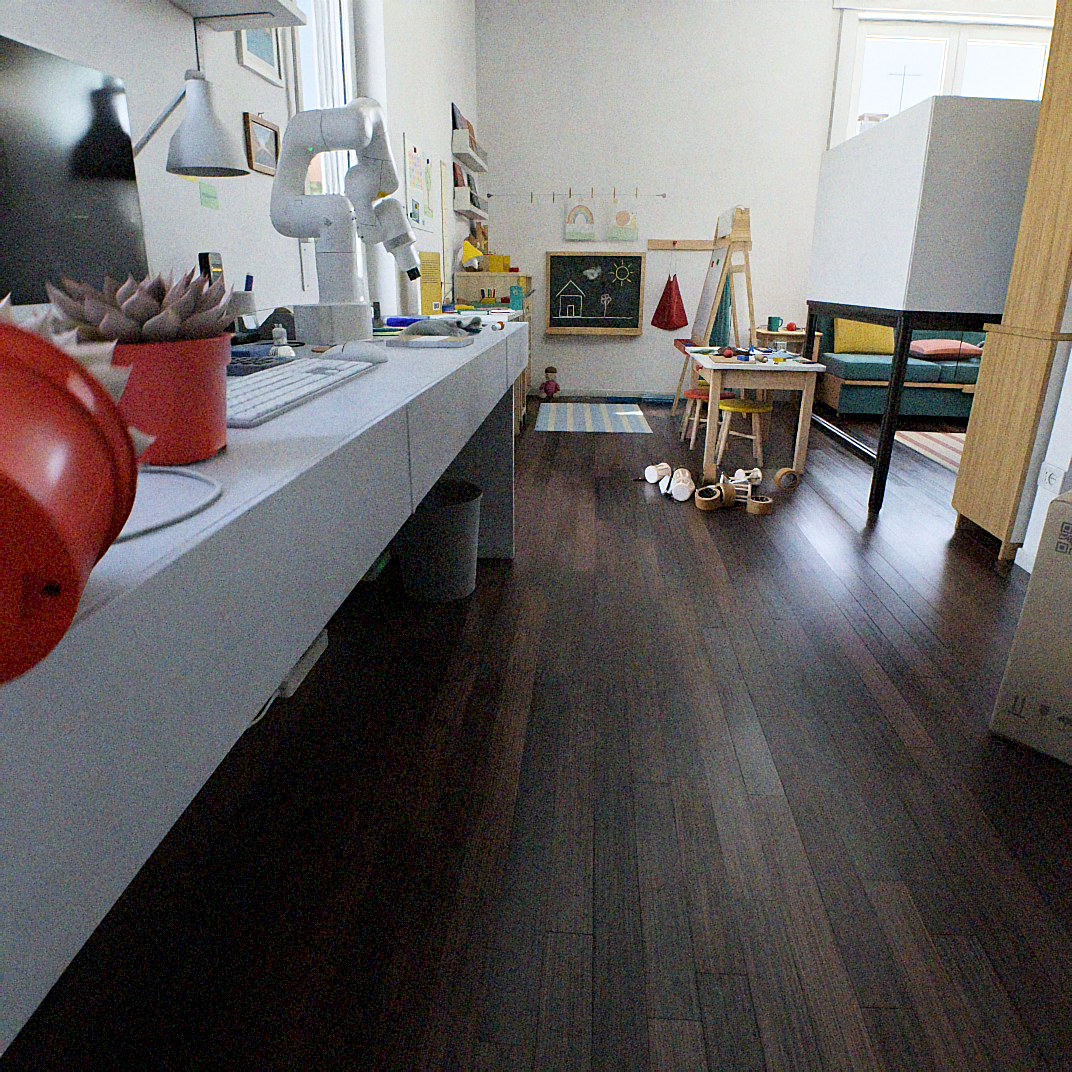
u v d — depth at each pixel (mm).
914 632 1838
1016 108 2227
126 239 977
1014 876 1062
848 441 3042
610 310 5241
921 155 2333
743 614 1941
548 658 1715
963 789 1258
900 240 2505
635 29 4584
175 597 325
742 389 4614
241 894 1038
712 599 2031
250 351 1116
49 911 244
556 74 4724
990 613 1942
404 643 1781
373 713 1492
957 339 4897
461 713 1495
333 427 607
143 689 302
